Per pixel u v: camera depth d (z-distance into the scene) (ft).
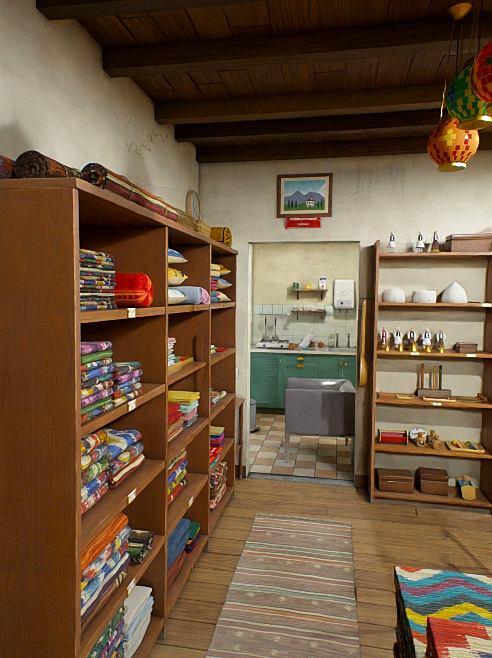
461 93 5.882
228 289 12.450
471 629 4.287
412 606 5.776
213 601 8.613
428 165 12.884
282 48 7.735
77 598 5.004
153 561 7.623
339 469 15.072
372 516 11.934
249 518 11.754
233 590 8.902
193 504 10.206
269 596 8.741
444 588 6.140
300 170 13.486
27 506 5.018
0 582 5.122
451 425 13.138
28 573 5.059
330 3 6.962
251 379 21.720
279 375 21.479
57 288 4.819
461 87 5.872
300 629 7.918
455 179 12.786
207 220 14.042
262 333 23.410
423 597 5.950
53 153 6.901
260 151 13.345
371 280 13.309
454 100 5.983
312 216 13.449
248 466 14.657
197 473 10.151
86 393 5.144
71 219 4.749
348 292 21.818
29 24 6.376
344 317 22.664
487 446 12.499
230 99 10.282
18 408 4.974
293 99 10.049
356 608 8.482
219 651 7.428
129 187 6.109
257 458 15.976
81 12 6.579
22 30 6.240
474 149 7.047
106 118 8.436
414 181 12.969
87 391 5.173
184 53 8.020
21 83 6.219
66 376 4.858
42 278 4.842
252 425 18.865
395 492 12.742
